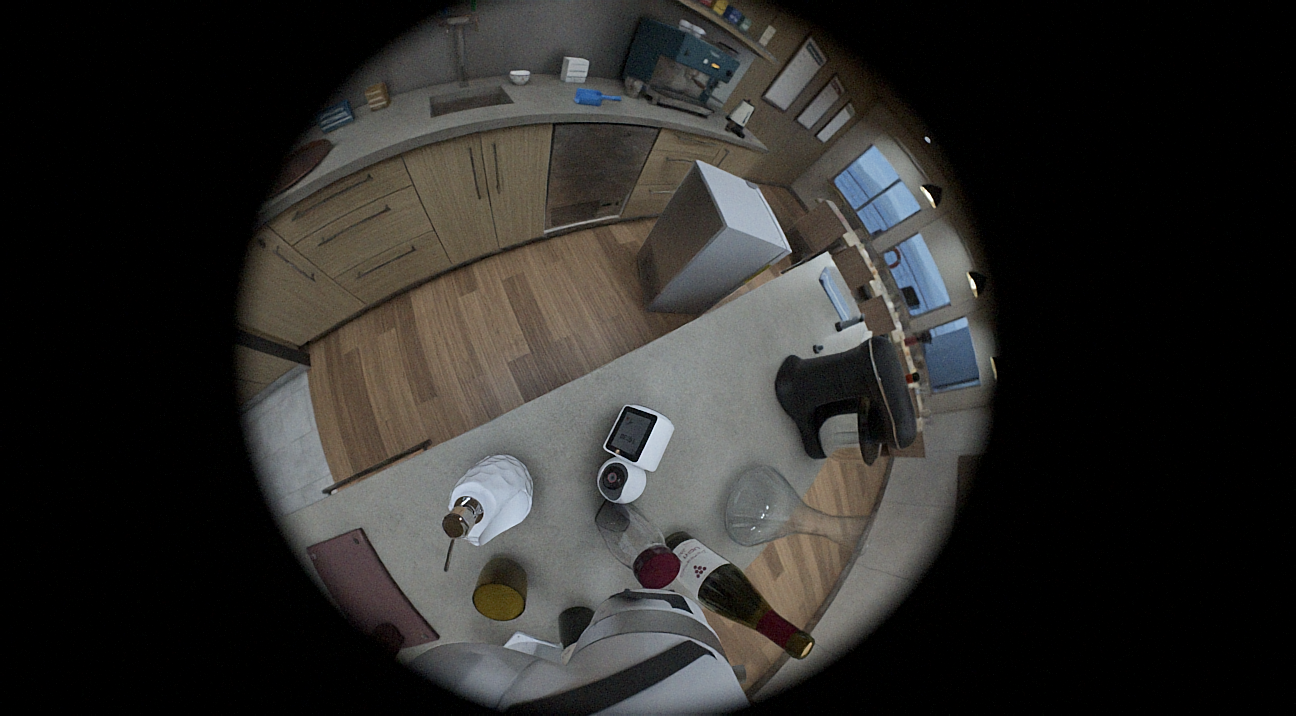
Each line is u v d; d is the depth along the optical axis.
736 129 1.093
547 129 0.700
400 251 0.817
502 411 1.146
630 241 1.707
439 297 1.190
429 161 0.557
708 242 0.896
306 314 0.622
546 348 1.309
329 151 0.322
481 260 1.330
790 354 0.587
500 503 0.198
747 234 0.812
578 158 0.924
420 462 0.281
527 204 1.057
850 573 1.377
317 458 0.674
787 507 0.450
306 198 0.316
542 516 0.316
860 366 0.337
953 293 1.524
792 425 0.520
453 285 1.235
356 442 0.812
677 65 0.751
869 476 2.026
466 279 1.270
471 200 0.841
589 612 0.274
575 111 0.667
